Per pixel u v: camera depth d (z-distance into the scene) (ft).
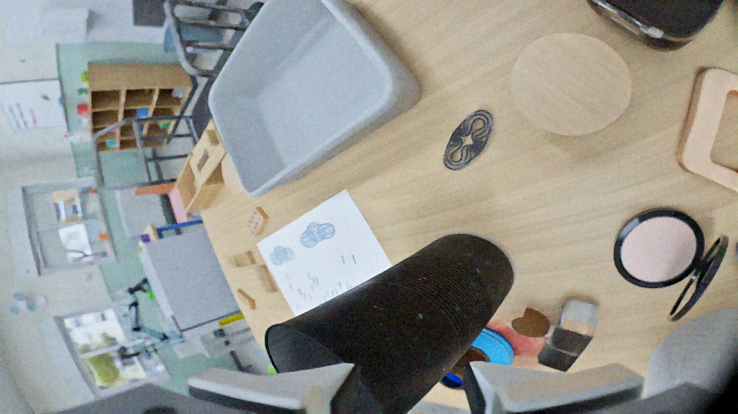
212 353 5.424
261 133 1.501
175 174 11.452
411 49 0.845
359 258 1.210
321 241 1.384
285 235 1.614
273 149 1.488
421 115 0.881
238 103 1.522
